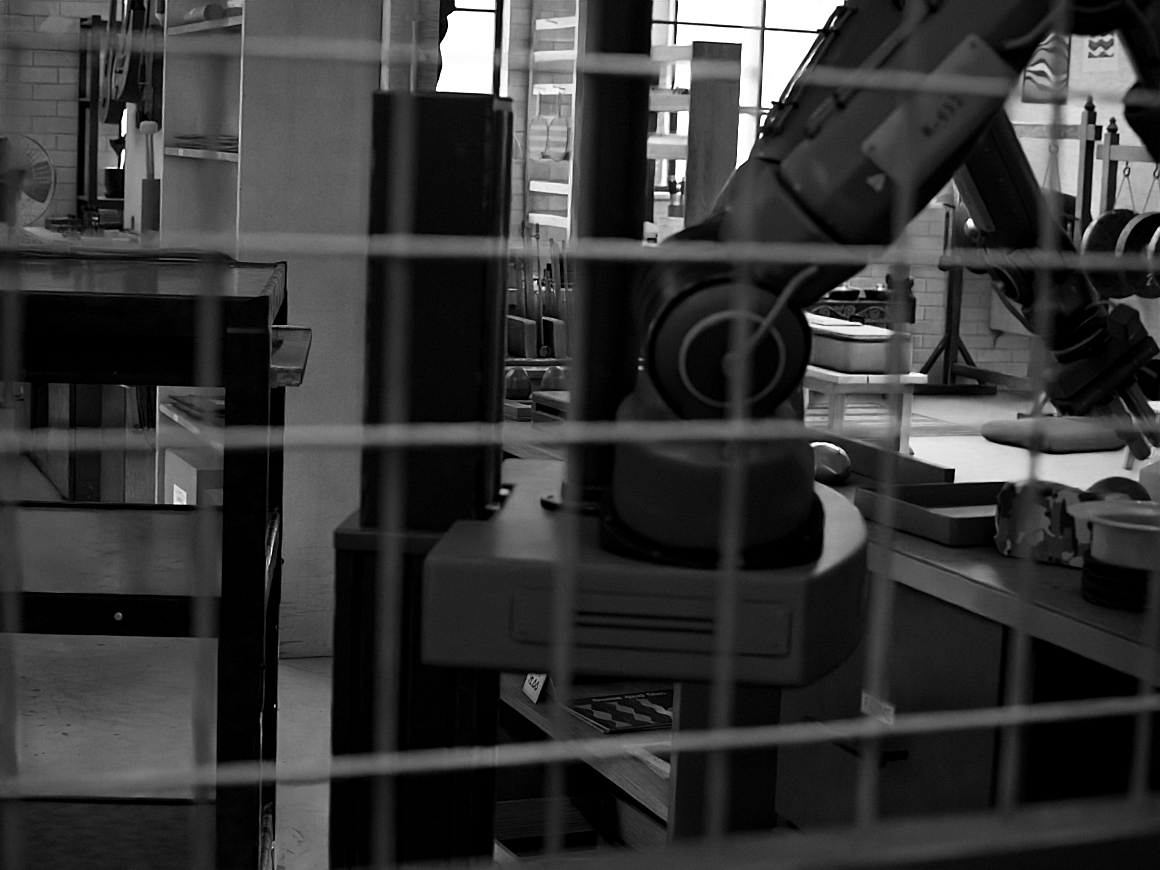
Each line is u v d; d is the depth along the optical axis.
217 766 2.722
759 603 1.446
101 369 2.687
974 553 1.997
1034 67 11.061
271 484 3.347
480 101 1.582
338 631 1.631
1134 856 0.664
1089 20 1.323
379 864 0.586
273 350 2.929
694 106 8.969
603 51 1.611
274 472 3.345
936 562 1.947
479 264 1.598
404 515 1.629
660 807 2.512
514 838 3.312
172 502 5.789
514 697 2.963
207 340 0.547
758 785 2.498
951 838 0.646
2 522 3.160
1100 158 9.992
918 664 1.991
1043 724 1.858
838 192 1.374
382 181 1.596
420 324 1.608
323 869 3.684
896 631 2.028
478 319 1.604
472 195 1.592
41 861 3.089
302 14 4.926
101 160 9.658
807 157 1.390
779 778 2.254
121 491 6.478
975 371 11.018
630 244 1.634
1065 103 10.812
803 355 1.414
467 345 1.607
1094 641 1.712
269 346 2.653
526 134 10.395
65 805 3.349
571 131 9.852
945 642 1.946
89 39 0.522
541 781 3.371
